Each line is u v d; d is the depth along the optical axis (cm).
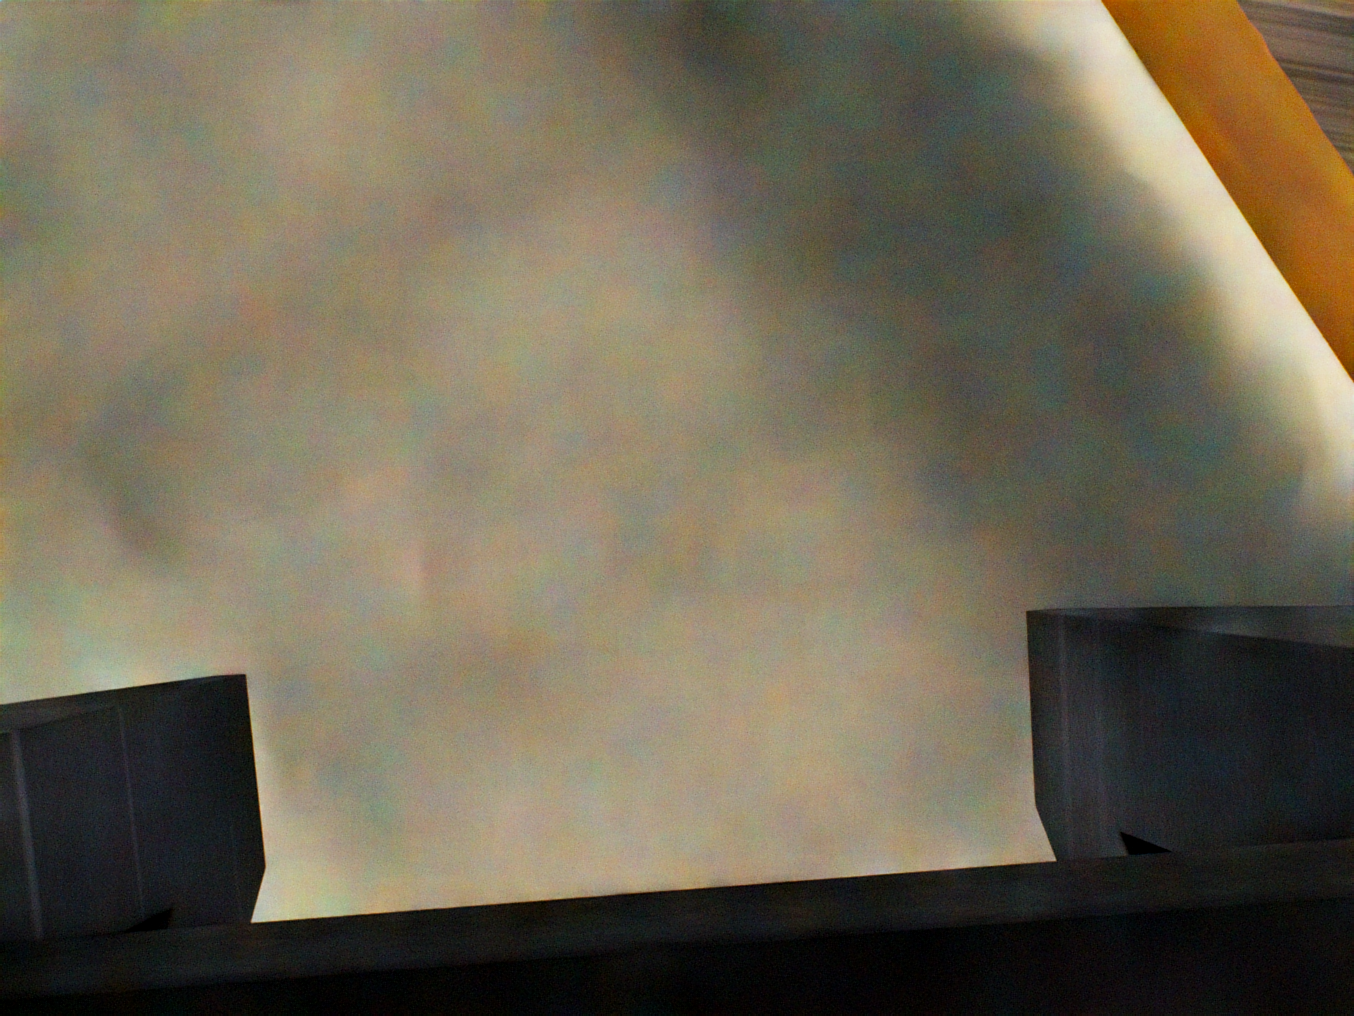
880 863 19.8
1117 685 14.4
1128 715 14.2
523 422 19.3
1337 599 16.9
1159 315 16.4
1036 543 19.4
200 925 15.0
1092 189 16.2
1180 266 16.2
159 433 19.1
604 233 18.7
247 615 19.7
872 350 19.1
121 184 18.7
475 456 19.4
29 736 12.6
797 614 19.3
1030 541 19.4
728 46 18.6
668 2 18.6
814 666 19.7
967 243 17.9
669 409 19.3
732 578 19.2
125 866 13.8
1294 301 16.4
